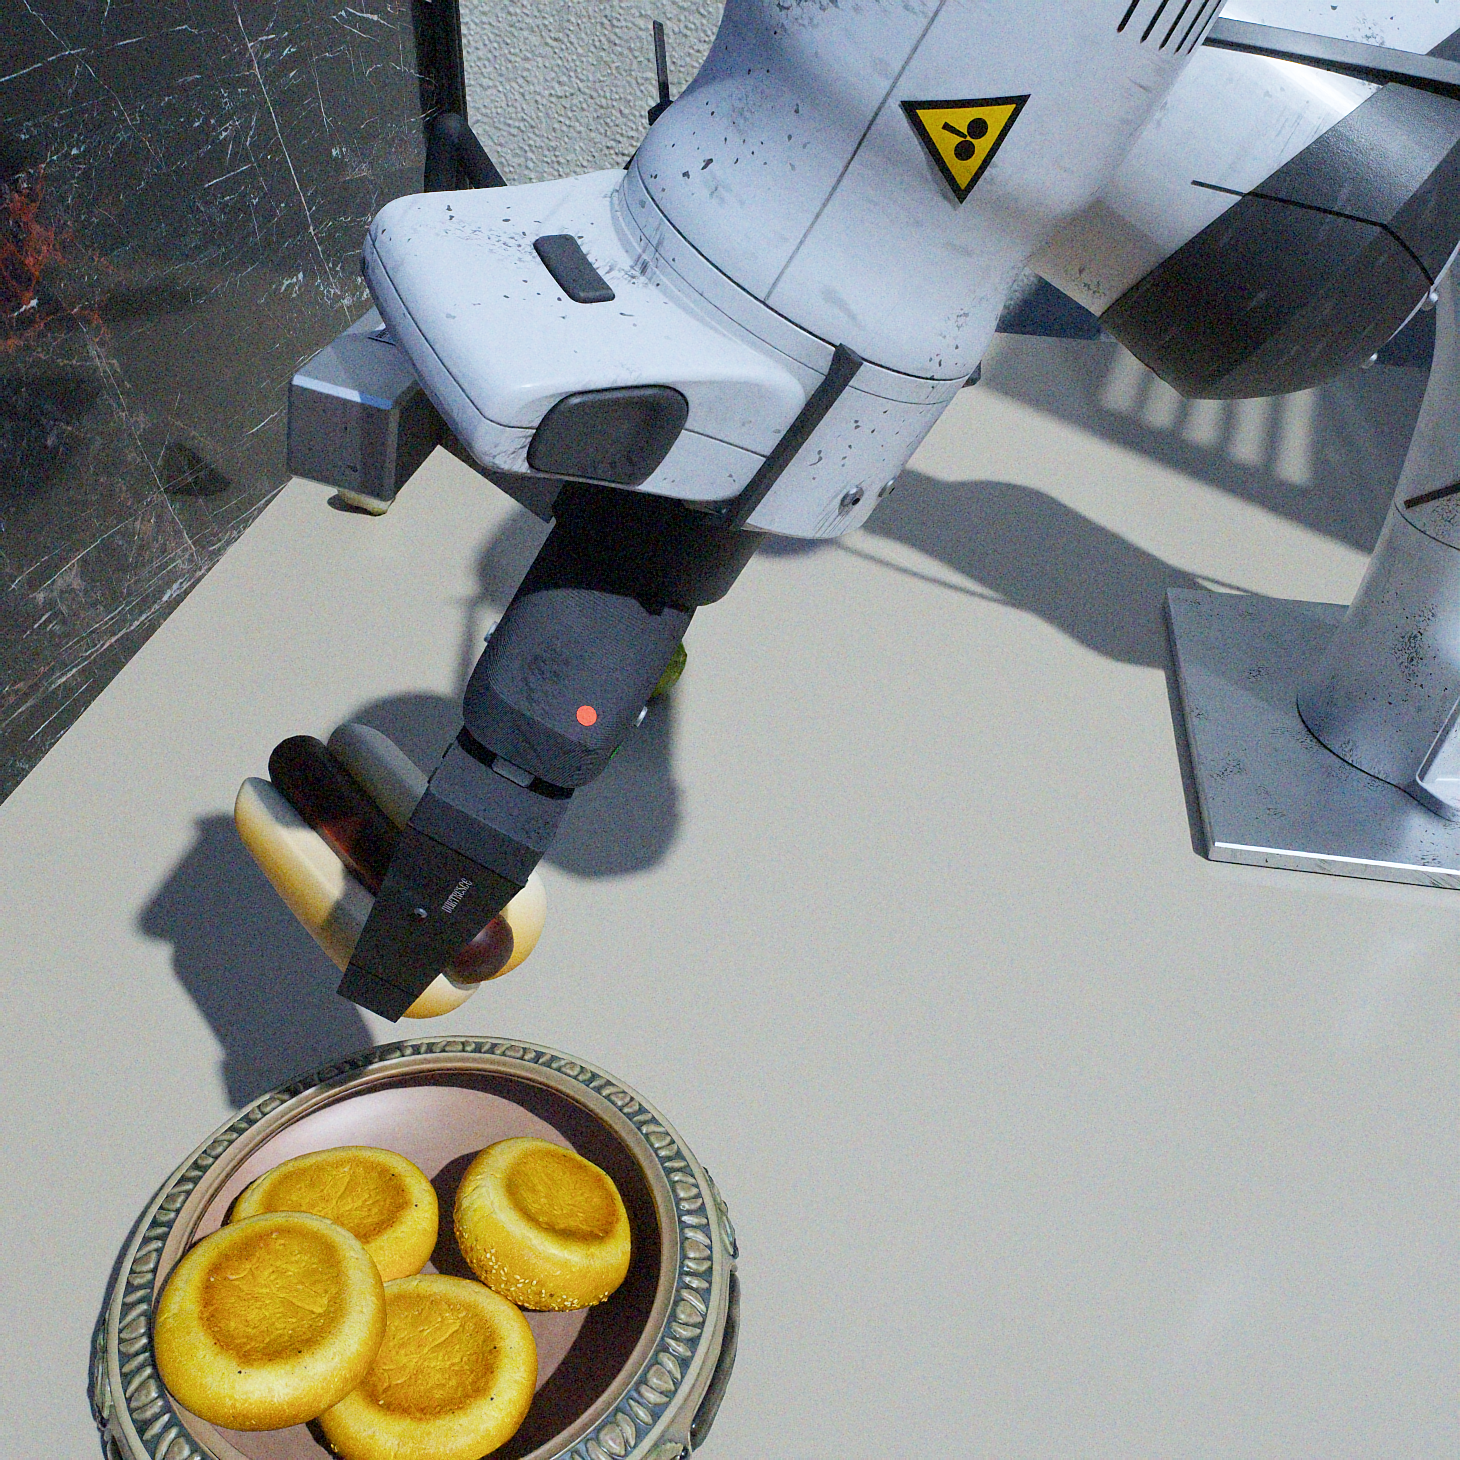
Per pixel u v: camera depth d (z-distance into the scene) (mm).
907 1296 567
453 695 887
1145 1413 532
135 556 899
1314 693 865
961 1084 654
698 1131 628
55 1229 580
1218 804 802
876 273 281
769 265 280
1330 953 729
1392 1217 604
